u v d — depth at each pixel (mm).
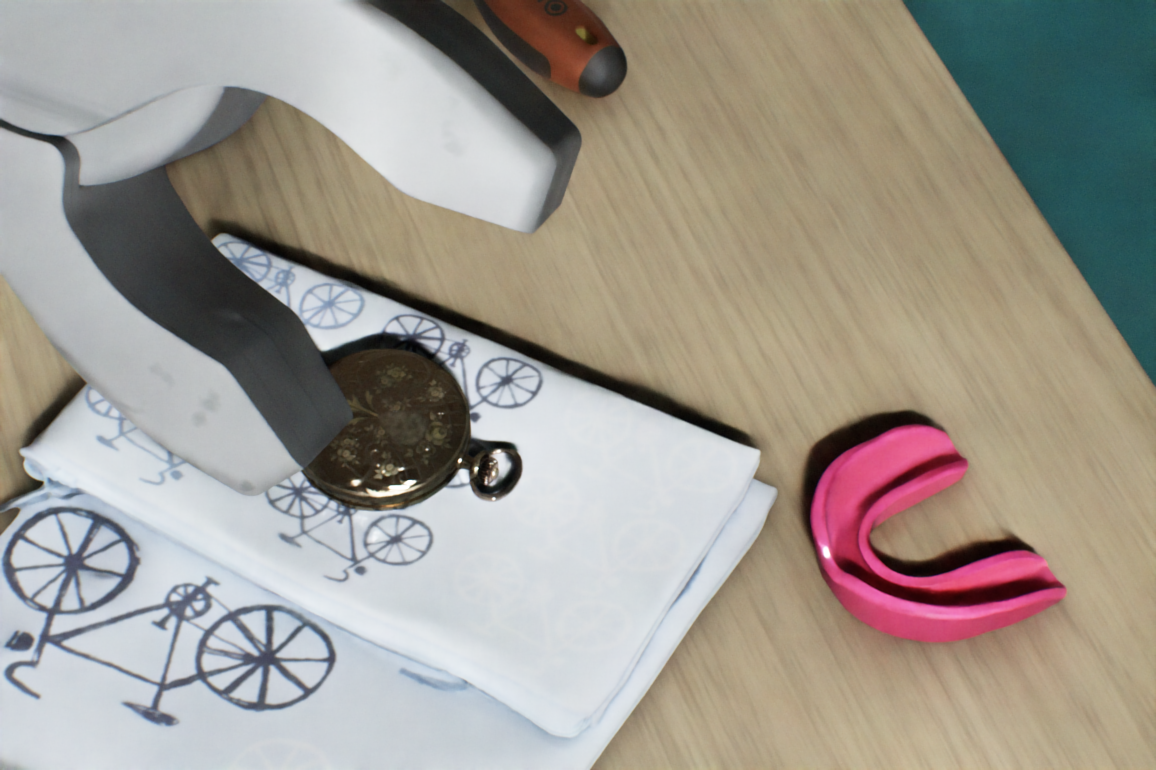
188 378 533
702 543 729
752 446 768
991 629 723
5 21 520
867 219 823
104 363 532
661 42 875
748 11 883
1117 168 1239
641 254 816
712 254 815
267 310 589
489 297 806
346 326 779
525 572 725
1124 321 1179
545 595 719
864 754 703
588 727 699
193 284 570
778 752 704
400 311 781
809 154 841
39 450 746
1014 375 783
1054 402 776
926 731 707
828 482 737
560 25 845
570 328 798
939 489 754
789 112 853
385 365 754
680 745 705
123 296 529
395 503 736
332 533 736
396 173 522
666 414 754
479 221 826
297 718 704
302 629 726
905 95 857
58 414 757
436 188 524
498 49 581
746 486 743
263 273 793
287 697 709
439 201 525
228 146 848
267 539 732
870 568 730
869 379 783
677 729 709
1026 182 1233
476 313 802
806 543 746
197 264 584
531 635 710
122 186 568
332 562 728
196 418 536
